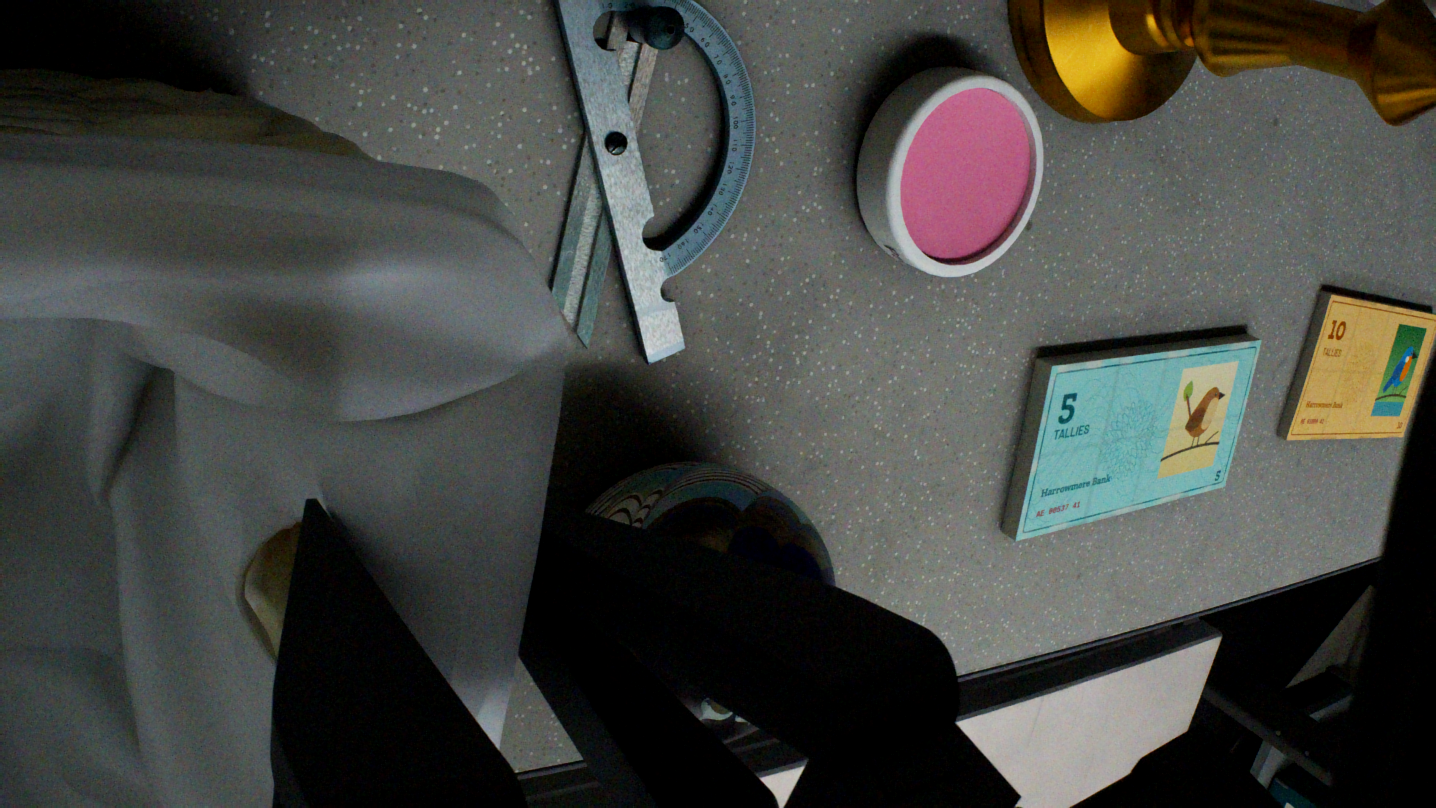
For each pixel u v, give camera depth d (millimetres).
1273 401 495
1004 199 346
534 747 355
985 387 393
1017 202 348
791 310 340
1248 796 141
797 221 328
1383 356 529
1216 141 408
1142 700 554
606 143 285
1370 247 496
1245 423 489
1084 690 520
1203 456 466
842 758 125
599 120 282
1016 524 420
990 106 329
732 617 137
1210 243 428
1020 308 387
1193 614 531
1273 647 2167
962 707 485
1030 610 456
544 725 354
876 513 390
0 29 205
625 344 316
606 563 149
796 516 307
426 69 260
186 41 229
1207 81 394
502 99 272
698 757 158
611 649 165
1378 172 478
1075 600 470
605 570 149
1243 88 406
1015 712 497
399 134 263
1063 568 457
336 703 111
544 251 293
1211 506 499
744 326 333
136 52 224
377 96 256
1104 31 337
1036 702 503
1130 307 417
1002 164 341
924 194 331
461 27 260
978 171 339
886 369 367
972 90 323
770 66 304
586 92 277
